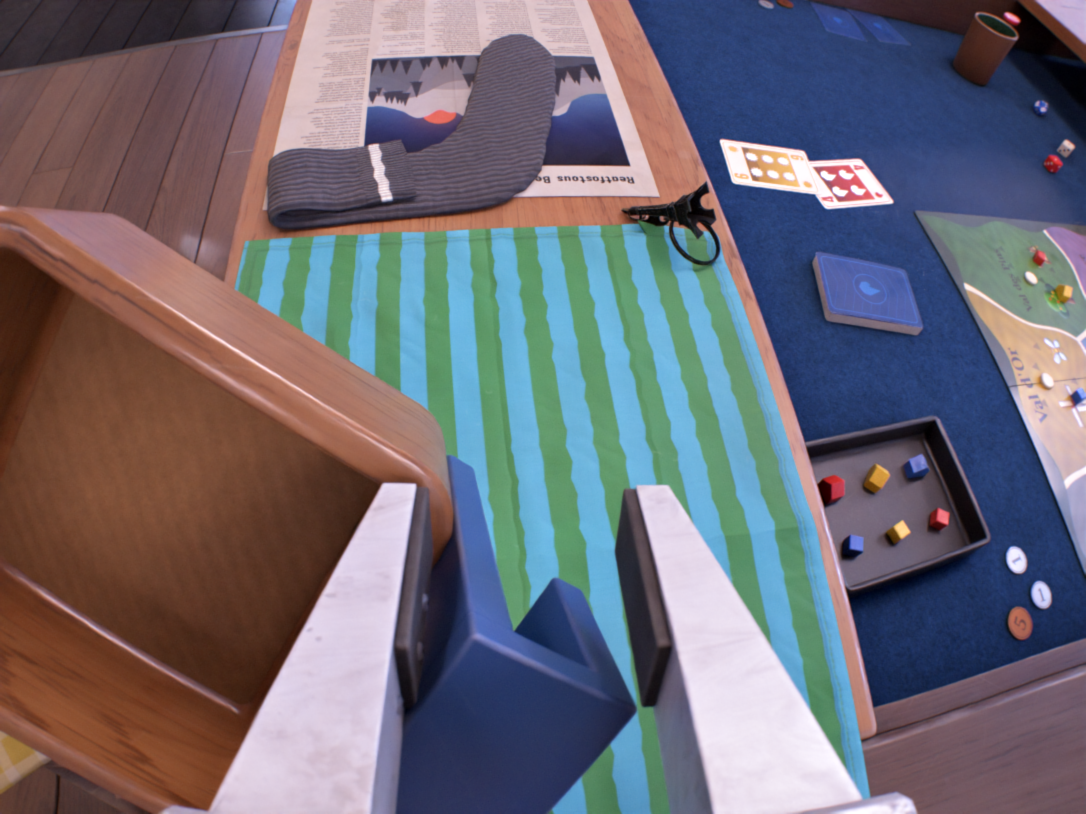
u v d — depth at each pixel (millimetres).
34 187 1440
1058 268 582
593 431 332
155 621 155
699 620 86
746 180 583
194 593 155
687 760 73
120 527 149
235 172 1482
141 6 1924
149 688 150
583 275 381
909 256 558
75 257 97
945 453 433
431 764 89
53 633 141
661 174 433
